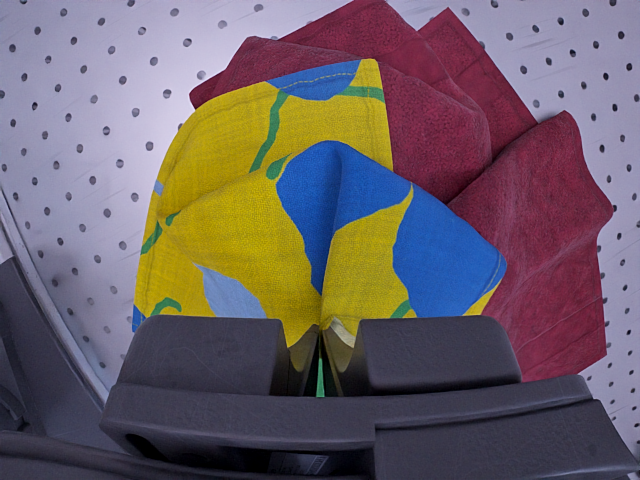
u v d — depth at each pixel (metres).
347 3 0.192
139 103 0.214
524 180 0.205
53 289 0.239
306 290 0.161
